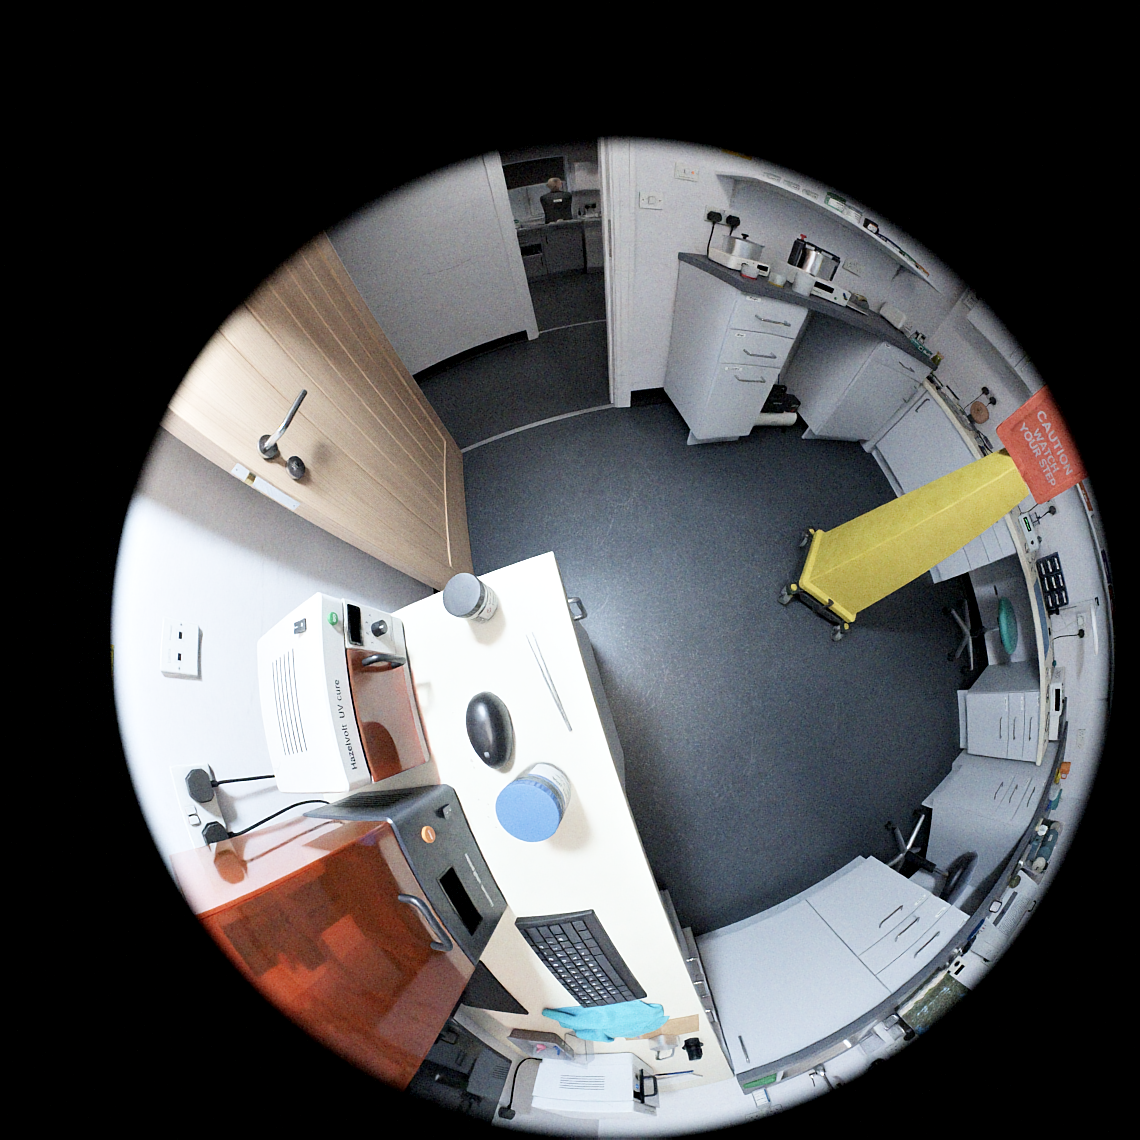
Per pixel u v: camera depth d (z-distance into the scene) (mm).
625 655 1127
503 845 334
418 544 753
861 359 598
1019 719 480
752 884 972
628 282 567
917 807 964
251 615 268
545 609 377
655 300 673
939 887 540
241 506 217
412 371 1304
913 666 1086
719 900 966
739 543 1182
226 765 146
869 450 1248
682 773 1062
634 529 1196
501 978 286
